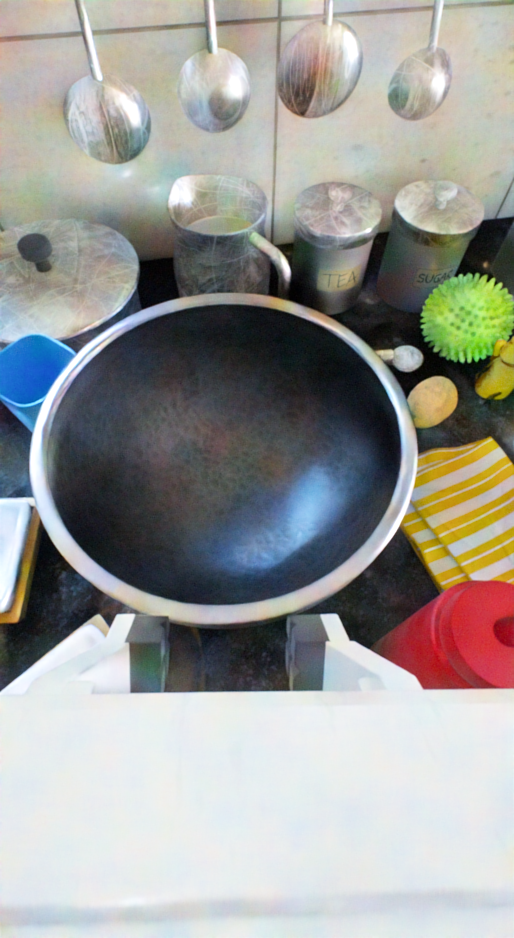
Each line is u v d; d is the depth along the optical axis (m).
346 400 0.392
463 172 0.559
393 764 0.075
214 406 0.439
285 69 0.374
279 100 0.458
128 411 0.402
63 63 0.403
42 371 0.417
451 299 0.454
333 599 0.384
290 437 0.434
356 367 0.366
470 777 0.073
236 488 0.423
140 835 0.062
